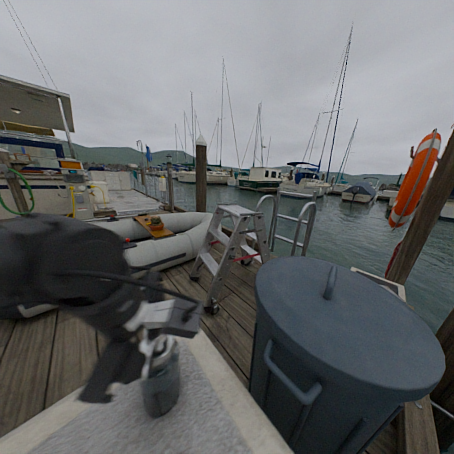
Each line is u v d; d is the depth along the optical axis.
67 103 2.985
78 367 0.803
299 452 0.443
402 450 0.567
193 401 0.301
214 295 1.157
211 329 1.049
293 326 0.358
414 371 0.288
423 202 0.966
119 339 0.180
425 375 0.286
